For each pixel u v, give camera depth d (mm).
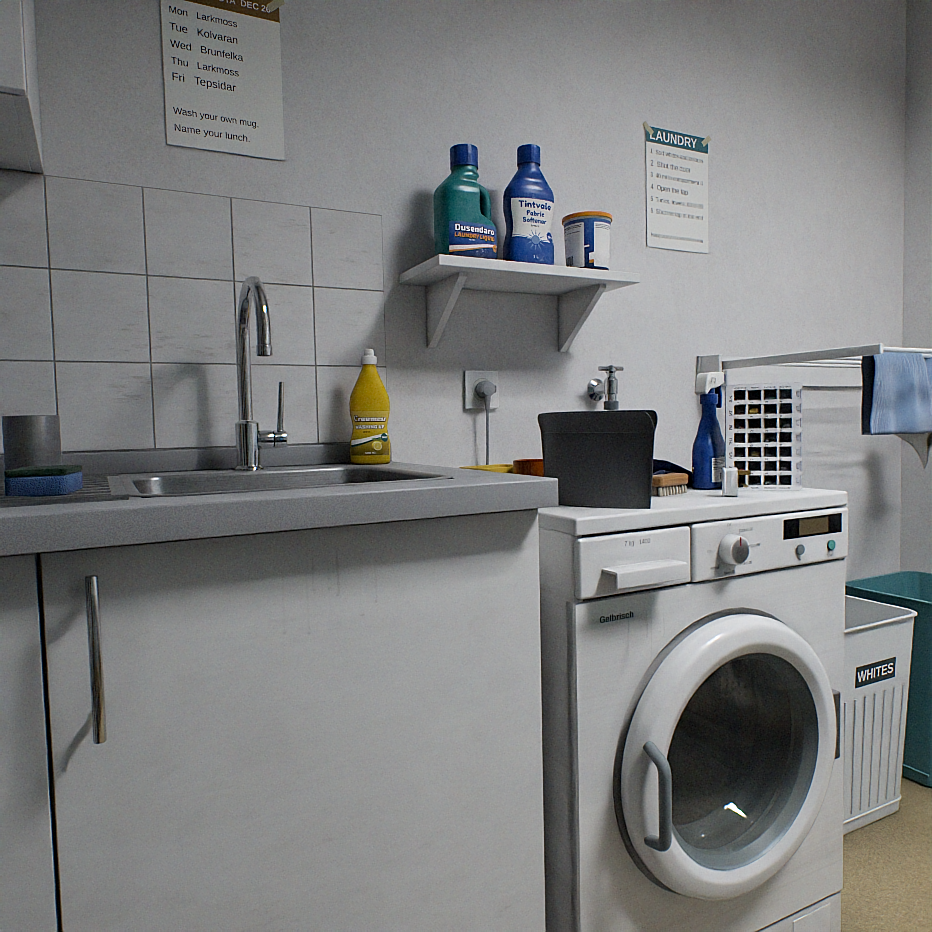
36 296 1199
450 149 1442
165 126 1287
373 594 888
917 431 1639
